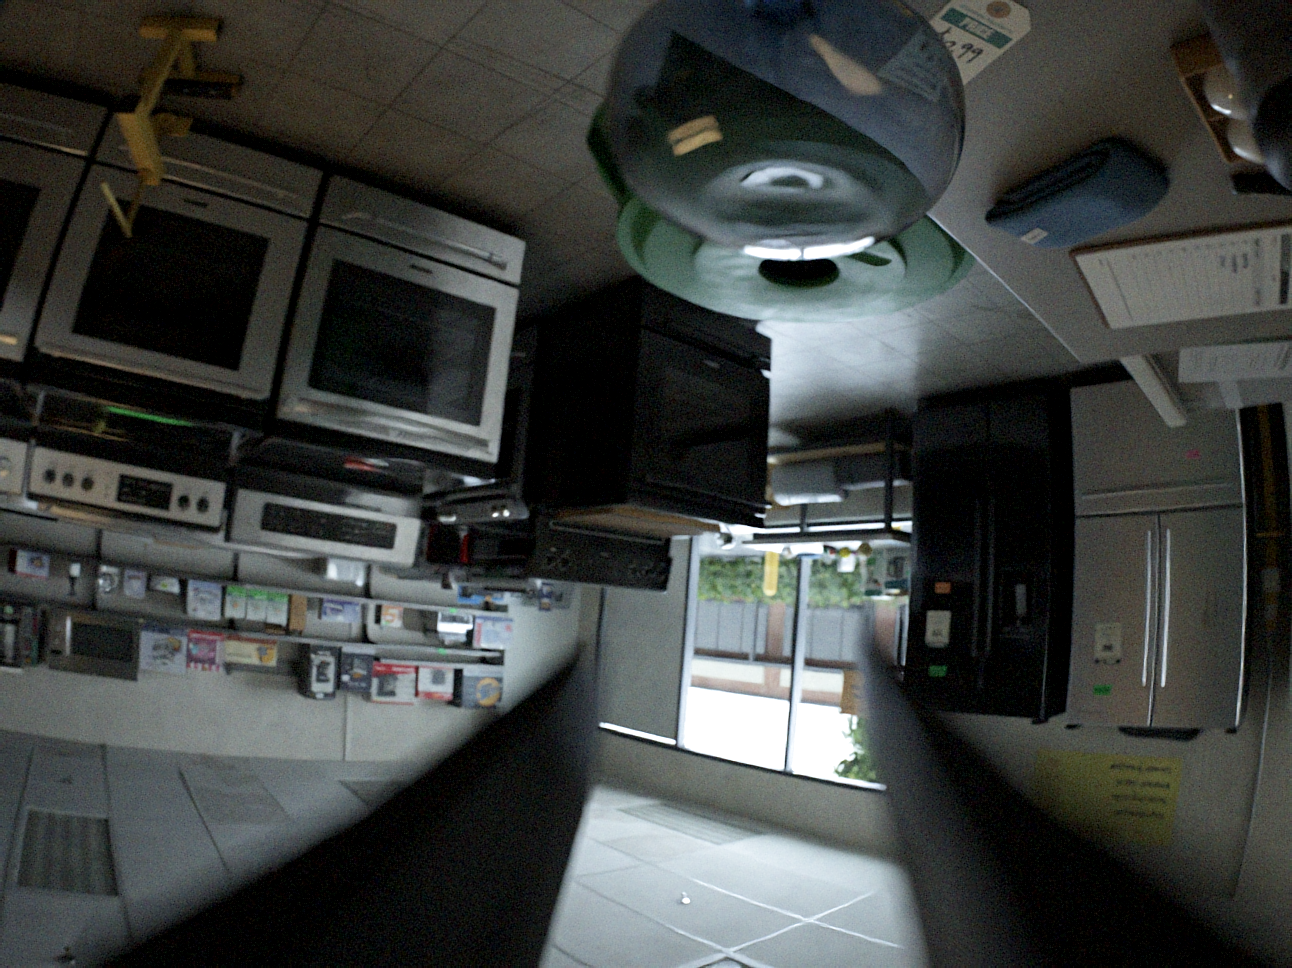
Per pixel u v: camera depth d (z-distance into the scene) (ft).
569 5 4.866
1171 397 4.084
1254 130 0.713
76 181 5.063
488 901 0.241
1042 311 2.726
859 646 0.312
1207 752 10.406
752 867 14.112
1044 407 11.668
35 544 14.257
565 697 0.315
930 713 0.239
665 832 16.497
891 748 0.250
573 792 0.315
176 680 16.613
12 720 13.161
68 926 6.184
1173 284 2.246
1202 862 9.848
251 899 0.177
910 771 0.221
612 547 11.237
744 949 9.970
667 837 16.090
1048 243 2.040
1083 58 1.329
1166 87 1.327
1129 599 9.988
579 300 10.699
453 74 5.706
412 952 0.196
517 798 0.269
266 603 17.439
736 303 4.444
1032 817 0.171
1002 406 12.283
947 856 0.181
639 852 14.811
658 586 11.753
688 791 19.750
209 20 4.552
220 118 6.022
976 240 2.275
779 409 15.548
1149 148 1.578
